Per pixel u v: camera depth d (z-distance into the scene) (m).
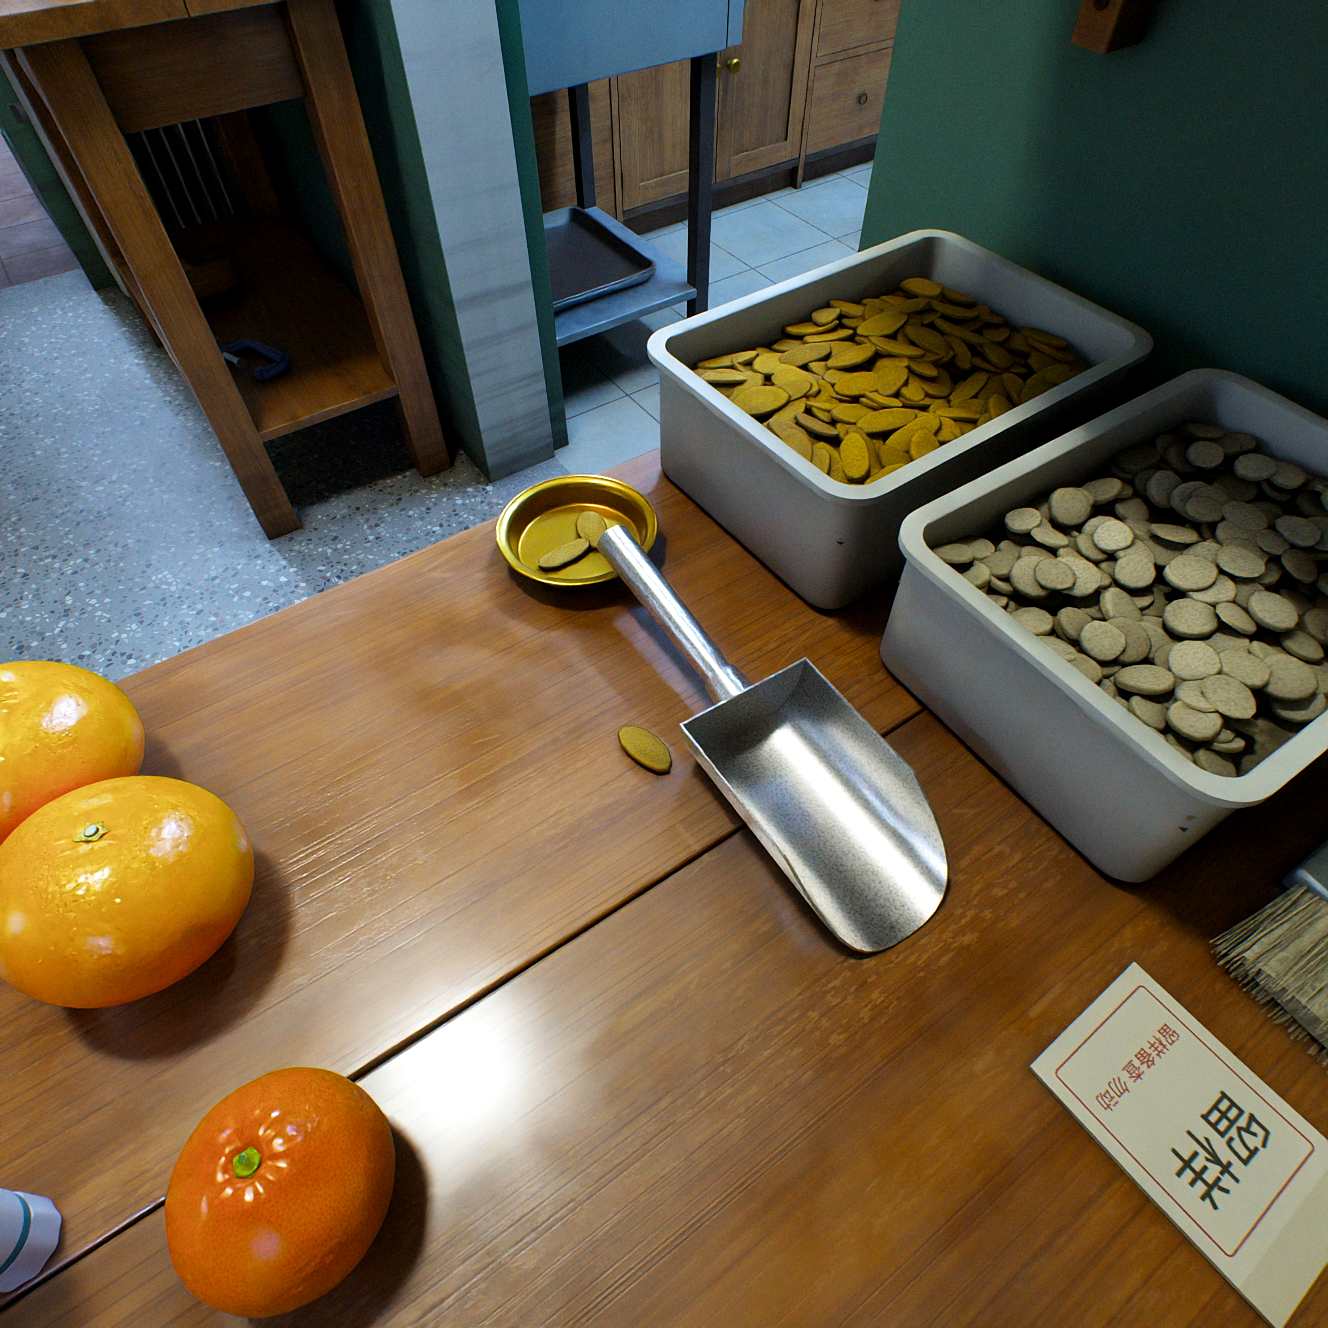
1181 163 0.434
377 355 1.648
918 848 0.336
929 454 0.375
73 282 2.262
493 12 1.195
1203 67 0.407
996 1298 0.254
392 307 1.481
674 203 2.391
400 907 0.330
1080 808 0.328
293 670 0.402
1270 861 0.341
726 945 0.320
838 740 0.361
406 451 1.814
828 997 0.308
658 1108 0.286
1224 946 0.312
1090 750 0.309
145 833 0.281
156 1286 0.256
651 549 0.453
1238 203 0.421
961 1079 0.291
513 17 1.230
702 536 0.459
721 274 2.285
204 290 1.722
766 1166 0.275
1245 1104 0.284
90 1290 0.255
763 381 0.437
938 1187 0.271
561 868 0.340
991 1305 0.253
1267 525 0.361
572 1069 0.293
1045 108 0.478
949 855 0.343
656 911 0.328
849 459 0.398
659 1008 0.306
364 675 0.400
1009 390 0.436
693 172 1.708
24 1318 0.251
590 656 0.407
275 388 1.580
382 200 1.357
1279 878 0.337
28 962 0.262
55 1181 0.273
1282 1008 0.306
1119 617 0.336
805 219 2.486
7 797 0.299
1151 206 0.455
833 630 0.417
